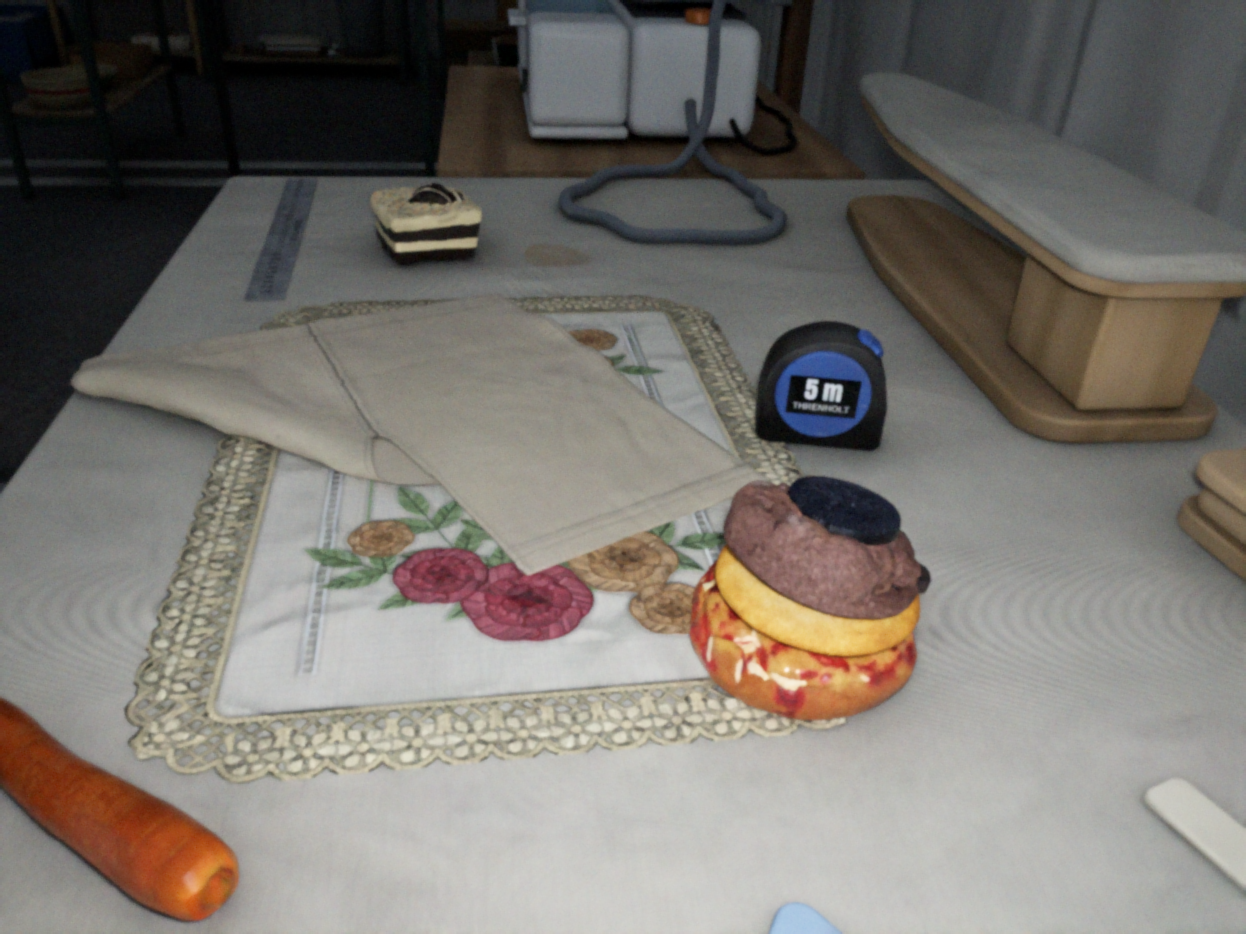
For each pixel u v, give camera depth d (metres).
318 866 0.339
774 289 0.799
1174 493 0.562
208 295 0.745
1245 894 0.344
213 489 0.527
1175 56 0.867
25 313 2.863
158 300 0.734
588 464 0.557
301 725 0.392
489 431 0.580
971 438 0.606
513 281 0.792
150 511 0.509
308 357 0.653
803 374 0.562
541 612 0.453
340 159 4.326
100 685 0.405
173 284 0.760
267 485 0.532
